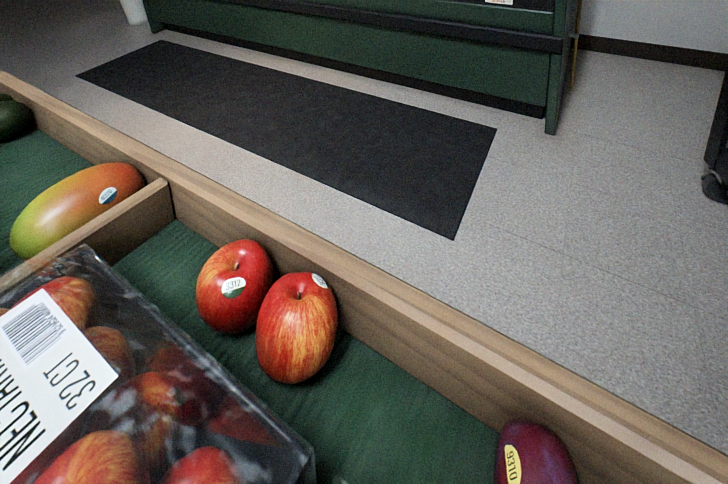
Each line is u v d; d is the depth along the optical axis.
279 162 1.571
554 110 1.558
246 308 0.317
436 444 0.262
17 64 2.752
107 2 4.148
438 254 1.151
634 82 1.932
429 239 1.200
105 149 0.528
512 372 0.252
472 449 0.259
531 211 1.267
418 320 0.286
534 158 1.490
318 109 1.907
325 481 0.246
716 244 1.117
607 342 0.914
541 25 1.494
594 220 1.219
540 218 1.240
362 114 1.839
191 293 0.369
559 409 0.237
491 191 1.356
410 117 1.787
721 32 1.927
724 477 0.202
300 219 1.307
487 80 1.695
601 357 0.887
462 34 1.647
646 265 1.075
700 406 0.798
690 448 0.213
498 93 1.688
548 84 1.561
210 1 2.592
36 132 0.653
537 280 1.059
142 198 0.421
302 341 0.281
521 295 1.026
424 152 1.560
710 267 1.057
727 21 1.900
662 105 1.741
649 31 2.090
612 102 1.789
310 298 0.300
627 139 1.551
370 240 1.212
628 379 0.847
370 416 0.277
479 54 1.674
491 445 0.260
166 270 0.393
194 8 2.720
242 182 1.489
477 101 1.850
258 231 0.372
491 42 1.591
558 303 1.001
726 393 0.814
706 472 0.204
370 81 2.134
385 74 2.099
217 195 0.411
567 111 1.750
